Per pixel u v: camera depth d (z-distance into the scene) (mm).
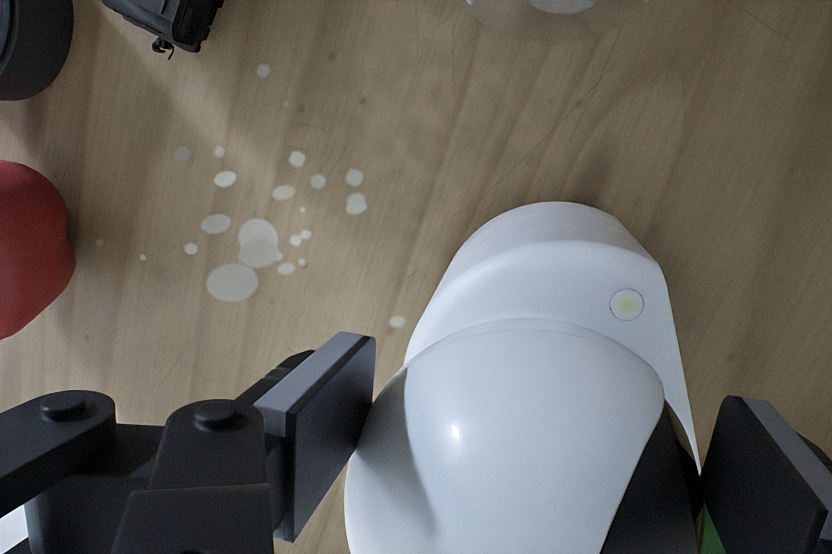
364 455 99
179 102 228
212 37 219
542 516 78
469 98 209
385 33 207
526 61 202
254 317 250
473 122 211
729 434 91
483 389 91
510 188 216
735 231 205
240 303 249
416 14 204
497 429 85
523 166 212
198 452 60
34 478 54
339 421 92
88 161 243
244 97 223
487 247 155
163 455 58
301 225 234
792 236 202
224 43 218
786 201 199
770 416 86
